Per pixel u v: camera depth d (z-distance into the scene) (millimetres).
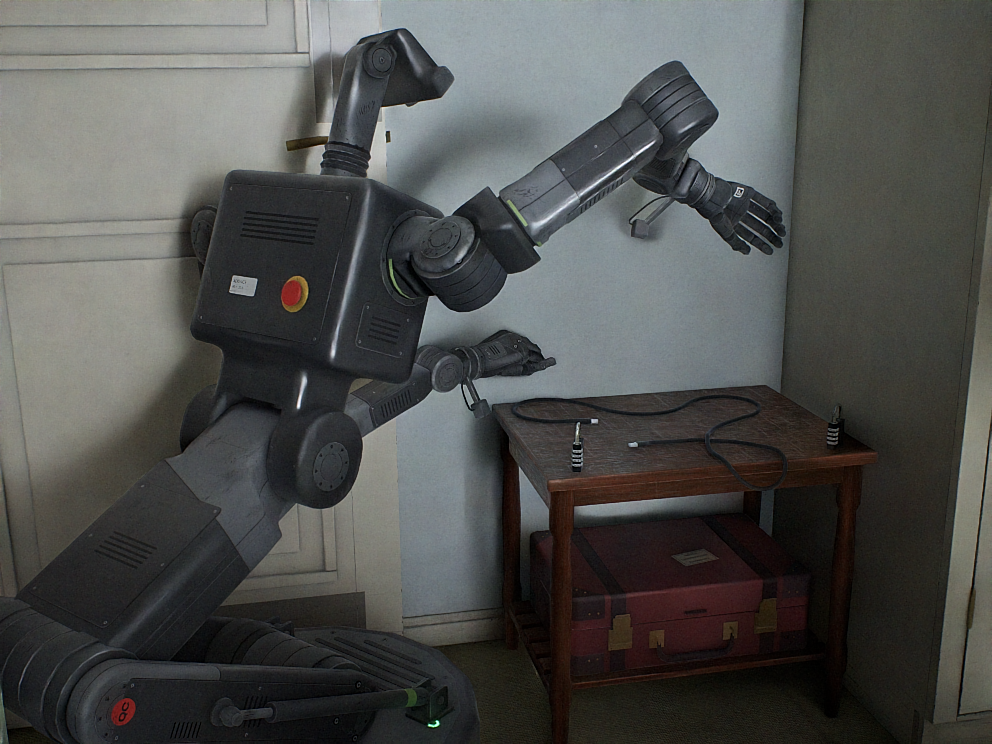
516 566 2251
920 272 1816
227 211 1533
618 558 2101
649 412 2107
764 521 2419
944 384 1771
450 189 2089
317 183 1443
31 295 1833
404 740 1560
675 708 2087
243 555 1369
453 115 2054
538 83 2071
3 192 1790
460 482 2247
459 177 2087
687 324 2260
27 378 1866
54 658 1219
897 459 1919
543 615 2145
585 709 2087
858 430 2040
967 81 1665
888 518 1960
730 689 2149
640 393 2278
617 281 2205
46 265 1825
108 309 1864
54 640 1250
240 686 1345
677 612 1987
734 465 1849
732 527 2238
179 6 1765
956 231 1715
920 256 1813
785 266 2272
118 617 1265
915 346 1844
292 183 1469
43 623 1287
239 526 1357
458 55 2028
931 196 1773
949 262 1737
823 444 1940
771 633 2039
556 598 1864
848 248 2033
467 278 1380
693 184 1703
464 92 2048
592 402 2199
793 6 2134
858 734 2000
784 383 2321
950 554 1786
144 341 1890
